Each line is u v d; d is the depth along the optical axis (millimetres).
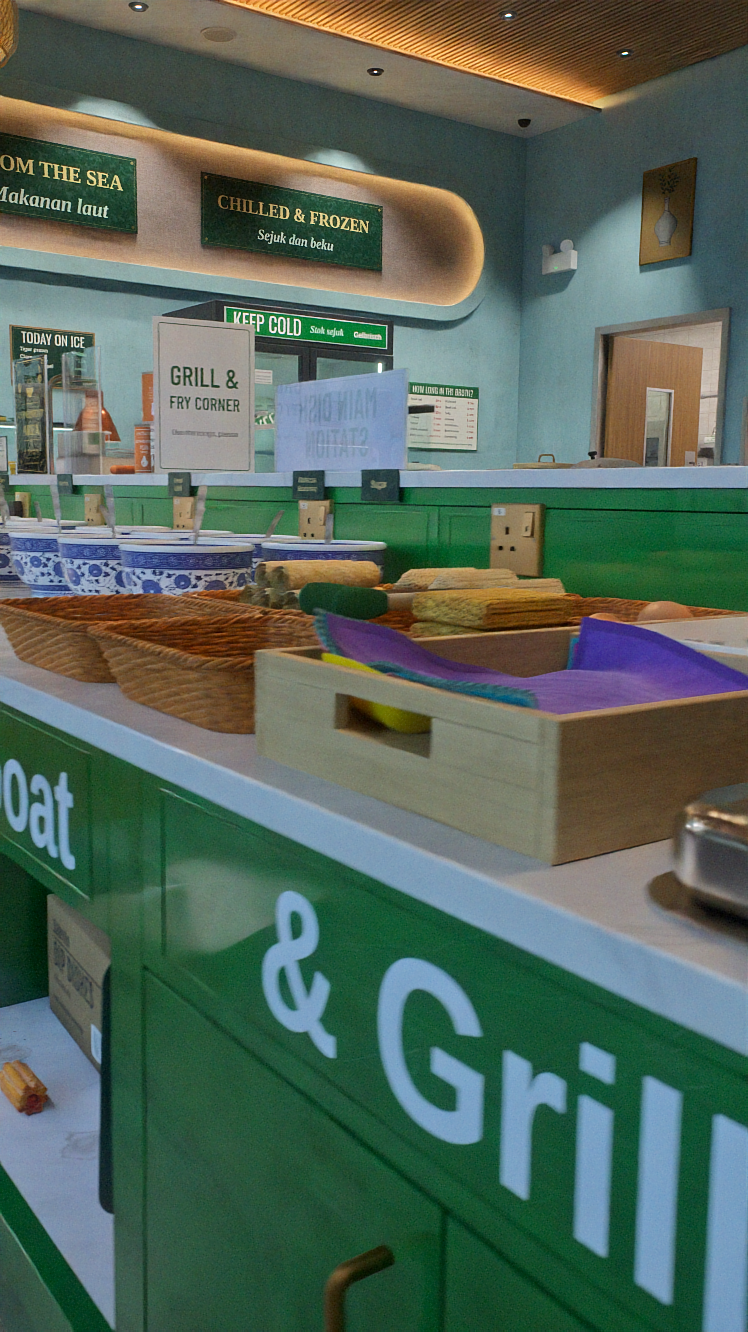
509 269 8212
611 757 545
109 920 912
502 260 8166
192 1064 804
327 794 653
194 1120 807
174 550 1409
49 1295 1090
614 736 544
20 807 1069
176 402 2264
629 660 828
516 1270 536
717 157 6891
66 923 1575
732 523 1182
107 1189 1180
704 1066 435
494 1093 538
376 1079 618
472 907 523
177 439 2274
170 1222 852
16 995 1688
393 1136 606
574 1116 496
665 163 7201
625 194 7473
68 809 968
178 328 2247
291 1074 692
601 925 460
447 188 7748
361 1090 630
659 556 1264
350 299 7421
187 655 794
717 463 6999
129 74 6495
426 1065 580
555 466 4339
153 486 2292
